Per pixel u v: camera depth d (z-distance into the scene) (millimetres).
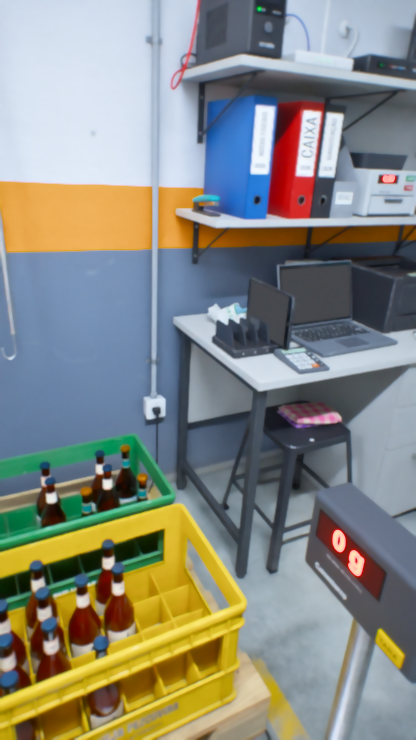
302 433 1638
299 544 1803
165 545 1316
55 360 1657
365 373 1768
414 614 571
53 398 1707
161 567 1342
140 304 1716
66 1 1292
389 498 1839
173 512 1282
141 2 1367
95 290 1624
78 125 1414
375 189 1635
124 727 992
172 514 1283
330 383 1950
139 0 1363
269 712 1257
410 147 1975
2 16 1246
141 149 1516
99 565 1413
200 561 1703
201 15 1347
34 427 1718
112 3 1338
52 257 1523
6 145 1355
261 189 1426
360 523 653
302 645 1432
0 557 1099
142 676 1091
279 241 1871
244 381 1422
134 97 1451
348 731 786
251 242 1818
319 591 1613
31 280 1522
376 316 1736
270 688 1312
